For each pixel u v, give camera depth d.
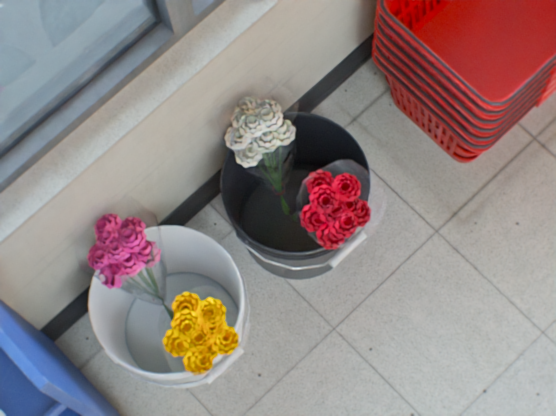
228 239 2.471
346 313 2.416
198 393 2.375
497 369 2.371
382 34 2.195
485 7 2.361
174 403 2.371
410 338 2.396
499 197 2.481
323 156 2.394
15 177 1.845
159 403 2.371
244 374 2.384
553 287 2.419
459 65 2.325
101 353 2.406
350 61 2.519
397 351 2.389
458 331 2.397
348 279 2.437
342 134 2.234
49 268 2.108
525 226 2.460
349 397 2.363
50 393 1.514
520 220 2.464
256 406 2.364
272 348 2.398
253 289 2.437
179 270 2.420
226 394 2.373
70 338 2.417
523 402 2.350
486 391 2.359
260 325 2.413
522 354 2.379
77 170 1.857
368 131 2.535
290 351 2.395
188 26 1.905
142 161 2.056
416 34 2.348
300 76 2.354
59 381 1.630
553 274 2.427
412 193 2.489
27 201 1.844
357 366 2.382
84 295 2.361
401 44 2.155
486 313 2.407
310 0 2.079
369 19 2.411
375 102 2.555
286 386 2.374
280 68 2.229
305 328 2.409
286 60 2.221
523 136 2.521
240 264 2.454
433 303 2.416
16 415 1.615
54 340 2.414
